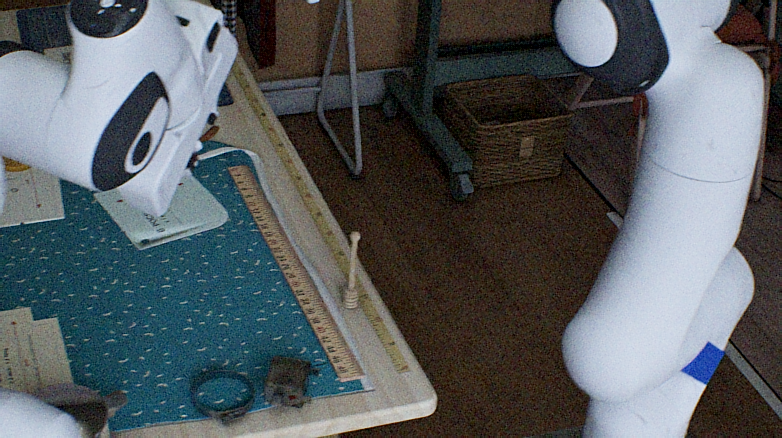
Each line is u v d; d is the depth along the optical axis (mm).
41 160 1073
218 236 1748
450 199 3592
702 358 1284
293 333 1583
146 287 1641
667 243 1189
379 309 1636
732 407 2918
